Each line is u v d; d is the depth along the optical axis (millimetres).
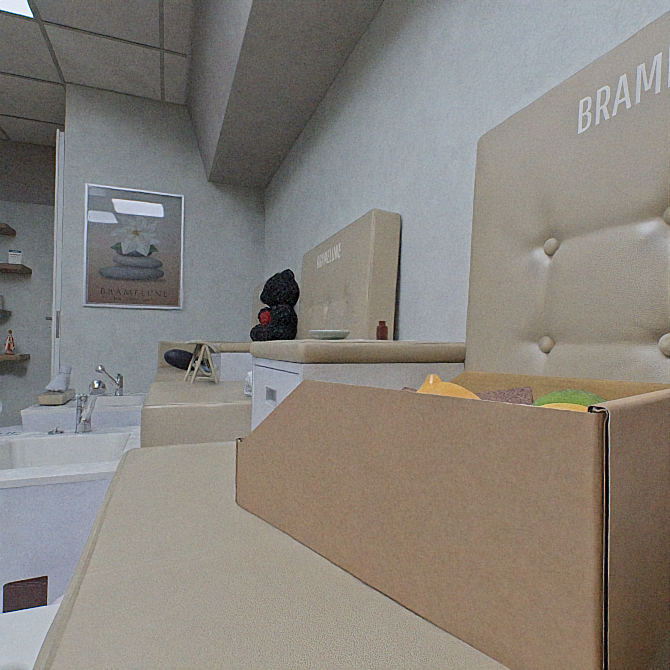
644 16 660
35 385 3647
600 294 580
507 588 193
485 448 202
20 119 3278
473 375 434
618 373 549
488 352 772
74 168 2815
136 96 2951
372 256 1289
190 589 251
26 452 1457
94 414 2187
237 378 1859
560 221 654
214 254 3123
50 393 2292
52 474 1059
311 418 303
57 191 2908
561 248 655
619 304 555
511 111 914
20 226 3629
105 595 251
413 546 233
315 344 731
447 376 829
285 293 2093
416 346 801
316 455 298
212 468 500
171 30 2339
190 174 3074
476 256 827
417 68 1268
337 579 265
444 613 217
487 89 985
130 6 2178
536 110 717
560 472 177
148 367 2953
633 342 542
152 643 207
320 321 1653
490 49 978
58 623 229
